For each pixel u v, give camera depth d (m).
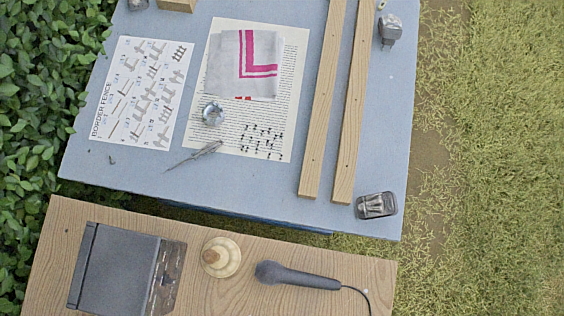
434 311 1.449
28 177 0.816
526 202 1.544
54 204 0.802
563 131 1.615
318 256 0.784
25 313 0.739
